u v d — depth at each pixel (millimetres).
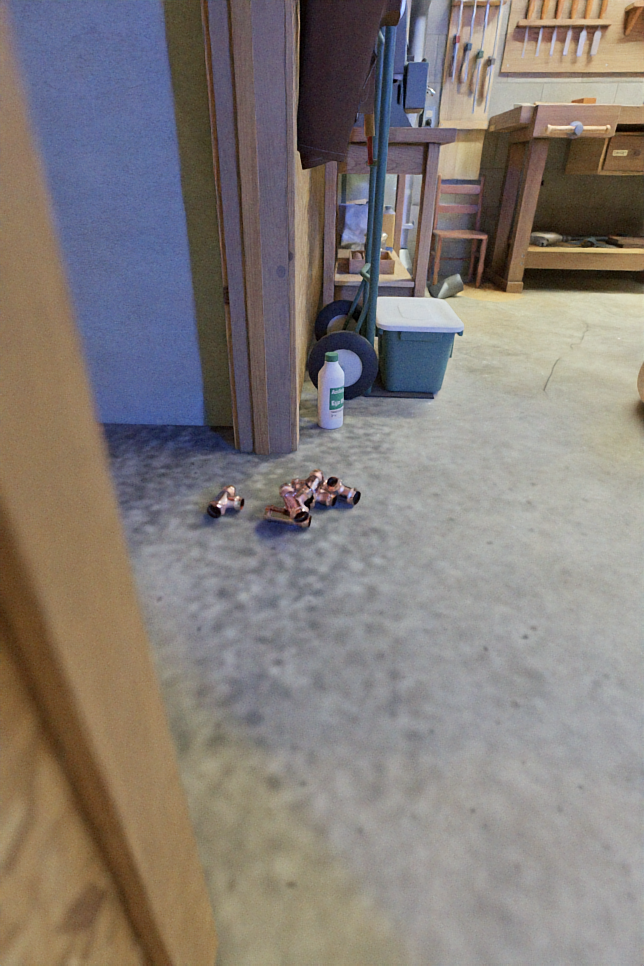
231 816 537
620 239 2848
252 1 813
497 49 2782
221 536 951
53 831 196
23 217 142
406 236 3141
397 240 2590
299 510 922
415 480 1129
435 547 929
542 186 3100
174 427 1348
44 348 154
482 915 467
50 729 191
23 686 174
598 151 2617
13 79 136
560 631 760
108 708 207
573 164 2895
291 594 823
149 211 1100
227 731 619
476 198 3149
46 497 158
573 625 770
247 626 764
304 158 1130
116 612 213
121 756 222
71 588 175
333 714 641
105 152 1047
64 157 1055
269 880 488
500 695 666
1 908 166
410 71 1538
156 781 269
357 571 872
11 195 136
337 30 900
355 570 874
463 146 2997
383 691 670
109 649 207
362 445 1269
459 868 498
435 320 1490
